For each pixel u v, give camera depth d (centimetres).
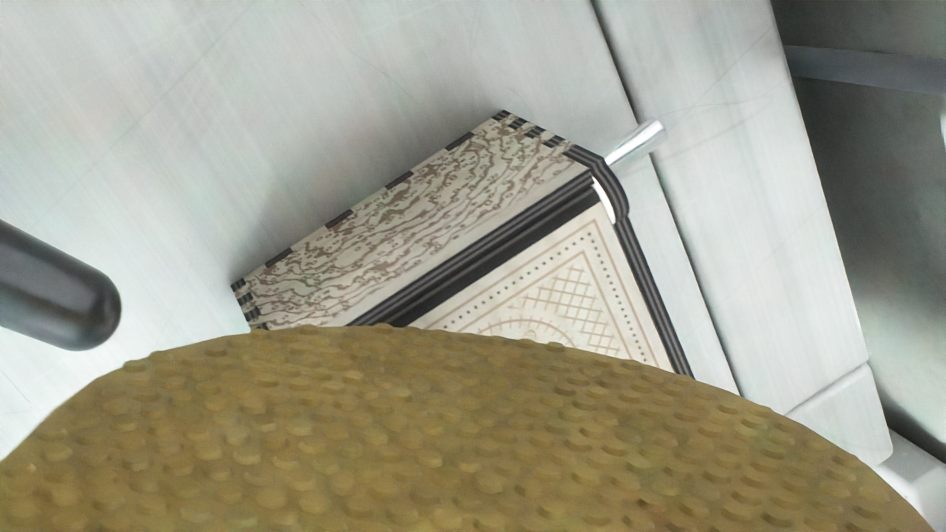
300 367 12.9
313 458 10.5
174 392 11.8
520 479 10.4
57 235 18.1
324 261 18.1
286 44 17.8
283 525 9.0
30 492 9.2
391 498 9.8
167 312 19.3
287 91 18.2
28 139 17.3
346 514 9.4
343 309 16.3
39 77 16.9
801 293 23.6
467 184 17.7
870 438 26.3
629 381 13.4
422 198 18.2
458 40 18.7
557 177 16.2
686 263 22.3
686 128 20.8
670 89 20.3
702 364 23.6
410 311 16.2
